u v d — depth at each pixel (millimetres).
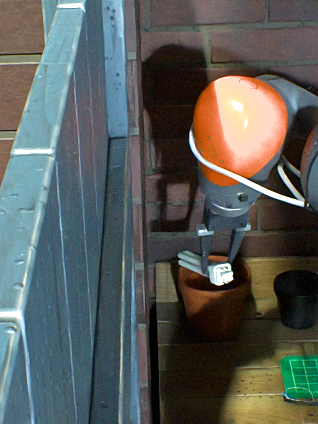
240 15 1764
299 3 1757
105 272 616
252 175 1283
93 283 553
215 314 1843
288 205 1949
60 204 364
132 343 942
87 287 500
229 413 1680
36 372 274
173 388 1750
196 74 1817
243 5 1755
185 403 1709
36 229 294
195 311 1858
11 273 268
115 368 519
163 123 1861
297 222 1967
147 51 1795
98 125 664
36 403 272
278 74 1819
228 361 1823
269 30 1779
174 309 1999
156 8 1755
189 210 1950
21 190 320
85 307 481
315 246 1995
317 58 1806
